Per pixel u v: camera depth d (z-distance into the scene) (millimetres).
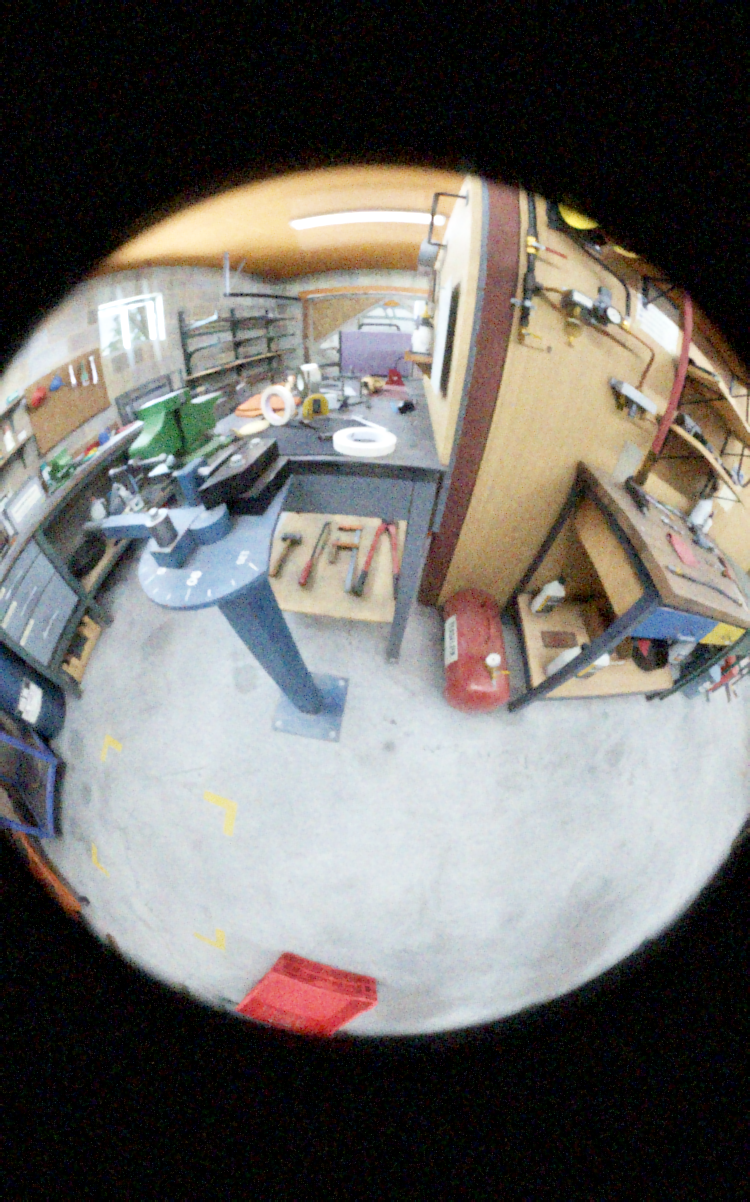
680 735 835
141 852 511
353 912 545
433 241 245
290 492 580
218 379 2227
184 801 743
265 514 369
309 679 866
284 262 1338
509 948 332
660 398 340
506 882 595
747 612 314
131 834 552
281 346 3168
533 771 894
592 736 956
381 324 997
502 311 357
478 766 927
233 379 2501
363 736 1002
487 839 735
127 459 1420
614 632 525
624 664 952
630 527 456
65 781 545
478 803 833
